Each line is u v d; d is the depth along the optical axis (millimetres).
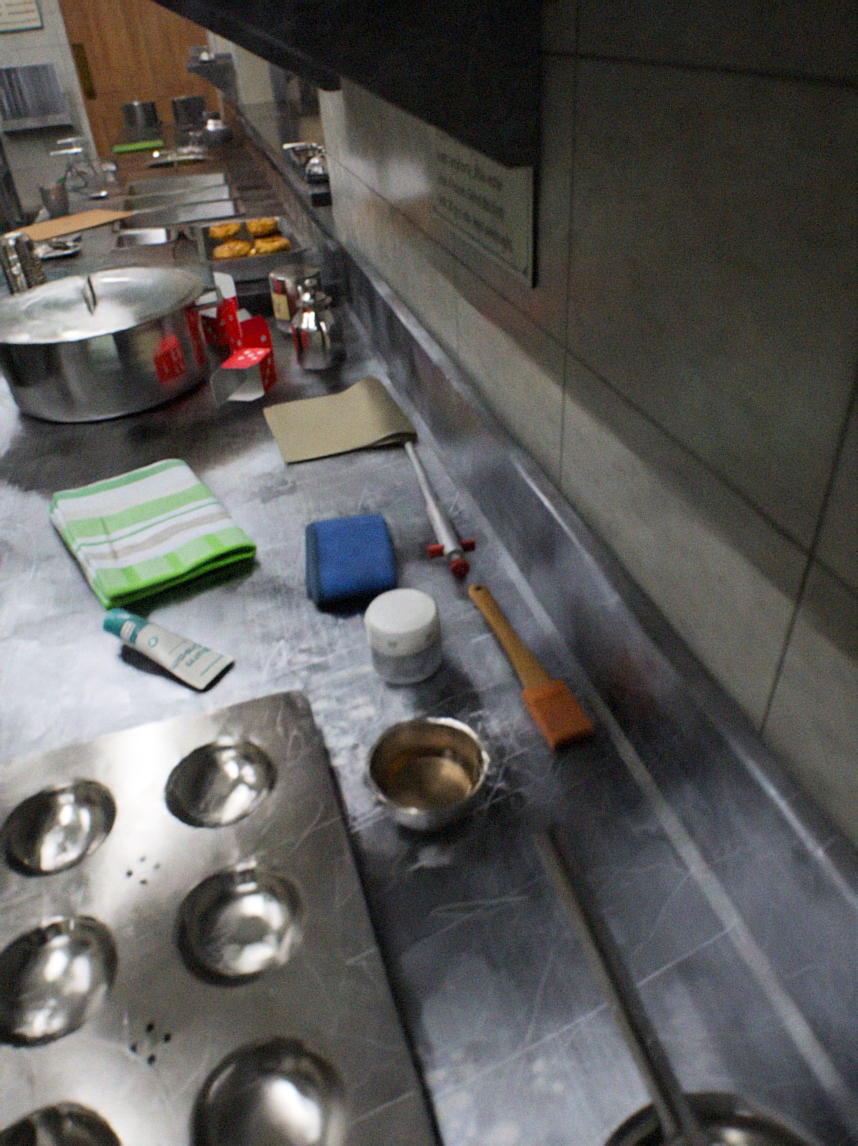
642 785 567
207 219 2107
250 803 571
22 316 1126
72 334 1050
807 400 362
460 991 458
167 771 577
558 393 651
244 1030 425
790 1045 421
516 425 771
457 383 871
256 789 581
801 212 338
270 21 487
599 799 562
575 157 531
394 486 935
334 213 1574
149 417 1135
